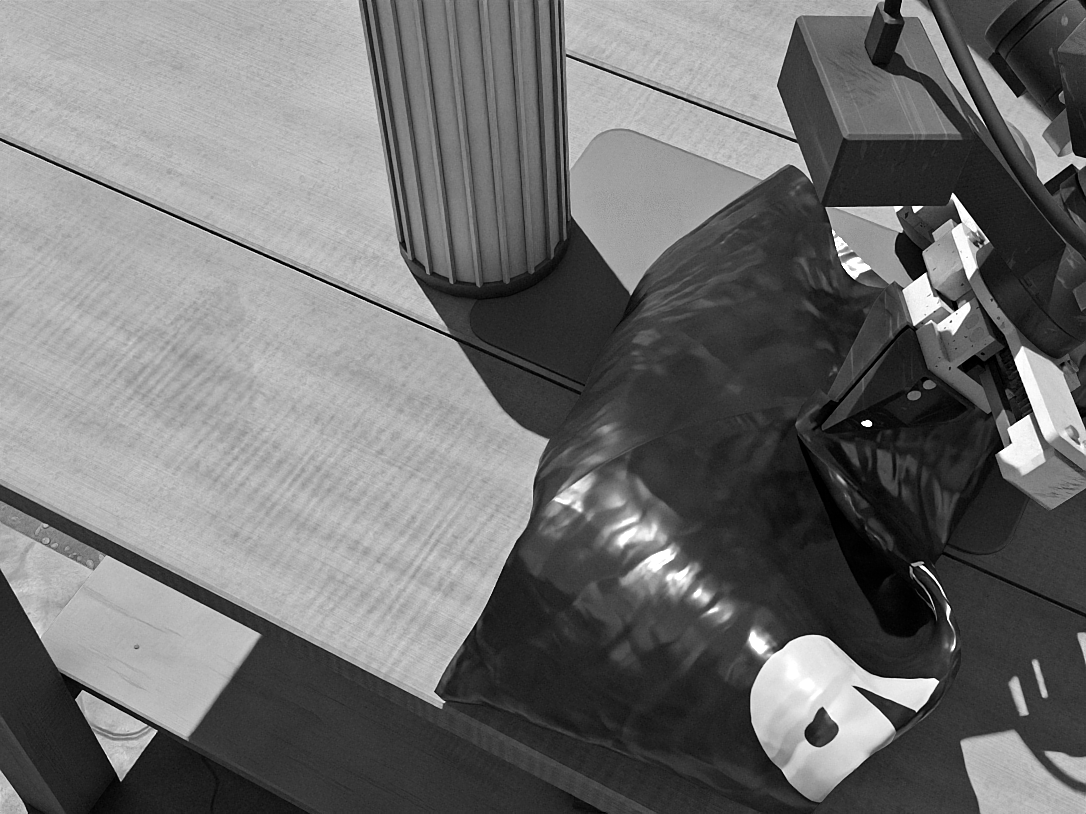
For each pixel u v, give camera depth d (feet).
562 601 2.048
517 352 2.640
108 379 2.625
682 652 1.981
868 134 1.746
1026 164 1.710
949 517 2.394
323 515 2.477
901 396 2.170
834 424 2.255
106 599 4.394
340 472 2.521
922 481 2.376
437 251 2.644
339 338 2.668
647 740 2.050
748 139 2.912
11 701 4.065
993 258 2.099
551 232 2.654
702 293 2.434
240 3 3.123
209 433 2.564
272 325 2.684
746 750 1.953
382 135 2.536
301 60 3.035
